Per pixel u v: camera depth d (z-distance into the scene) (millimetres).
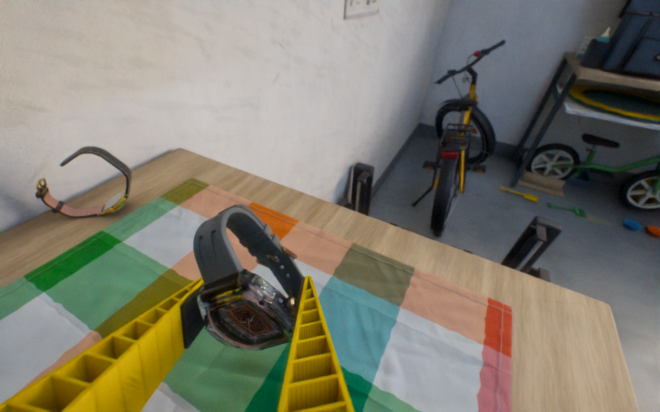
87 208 316
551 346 225
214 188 359
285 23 571
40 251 270
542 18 1826
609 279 1437
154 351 109
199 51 425
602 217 1825
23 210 304
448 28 2079
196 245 140
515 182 2004
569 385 204
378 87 1217
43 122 295
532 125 2136
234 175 385
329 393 86
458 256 293
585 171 2176
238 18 467
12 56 261
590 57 1476
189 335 132
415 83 1856
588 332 236
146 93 377
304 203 347
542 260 1512
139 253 273
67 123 313
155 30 361
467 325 234
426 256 291
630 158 2009
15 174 289
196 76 434
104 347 101
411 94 1859
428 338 223
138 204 329
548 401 195
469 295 257
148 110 387
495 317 241
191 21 399
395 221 1690
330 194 1127
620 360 220
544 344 226
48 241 280
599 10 1696
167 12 367
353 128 1112
